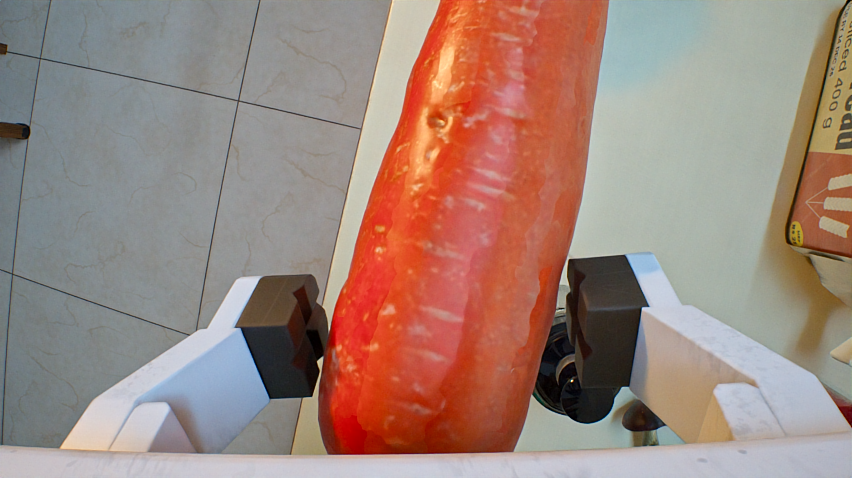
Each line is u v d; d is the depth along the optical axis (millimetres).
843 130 272
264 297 91
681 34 323
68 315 1368
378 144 361
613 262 88
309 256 1242
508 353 82
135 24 1239
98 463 54
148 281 1316
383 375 80
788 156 322
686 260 339
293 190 1228
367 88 1174
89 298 1350
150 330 1332
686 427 76
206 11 1208
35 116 1312
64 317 1371
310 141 1208
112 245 1320
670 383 76
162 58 1238
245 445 1331
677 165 333
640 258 88
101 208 1312
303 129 1207
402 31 349
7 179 1349
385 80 355
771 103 319
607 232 345
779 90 318
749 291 335
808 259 327
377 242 88
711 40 320
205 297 1296
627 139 336
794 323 333
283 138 1217
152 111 1259
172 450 69
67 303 1364
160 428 67
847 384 332
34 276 1371
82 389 1390
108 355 1363
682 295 342
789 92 317
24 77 1305
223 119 1233
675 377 75
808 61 312
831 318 329
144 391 73
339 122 1192
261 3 1186
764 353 65
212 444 84
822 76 312
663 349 75
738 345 67
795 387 59
